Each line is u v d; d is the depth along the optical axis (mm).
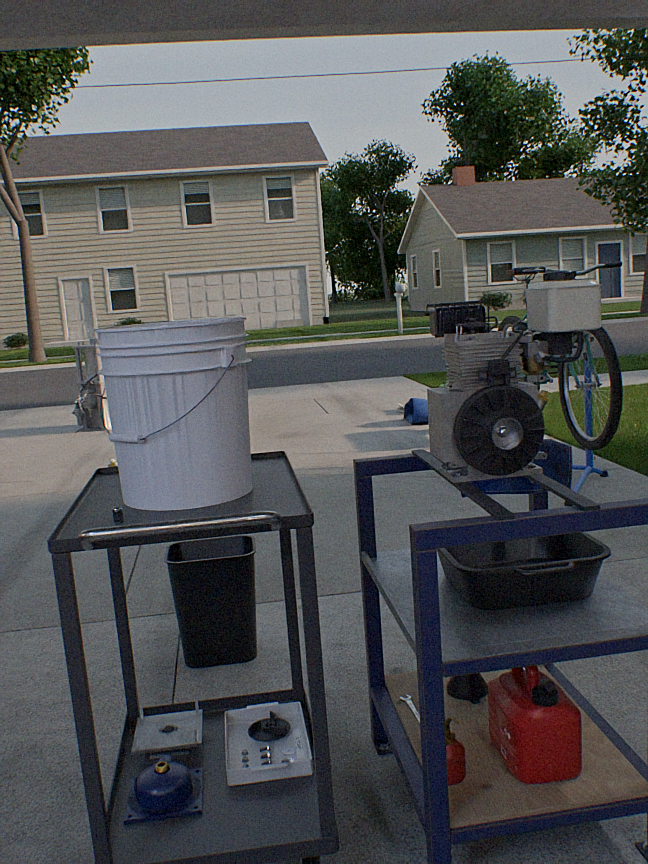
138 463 1593
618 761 1715
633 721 2199
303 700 2128
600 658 2579
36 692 2625
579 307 1625
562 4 2826
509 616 1669
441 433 1714
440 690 1503
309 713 2018
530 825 1573
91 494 1780
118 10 2627
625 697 2328
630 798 1605
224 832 1637
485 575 1668
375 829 1838
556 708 1650
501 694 1751
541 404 1797
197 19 2692
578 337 1648
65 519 1553
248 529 1433
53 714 2473
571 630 1580
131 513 1592
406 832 1819
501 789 1652
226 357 1574
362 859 1742
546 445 2107
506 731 1695
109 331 1550
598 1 2834
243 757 1883
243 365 1652
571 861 1685
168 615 3205
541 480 1697
